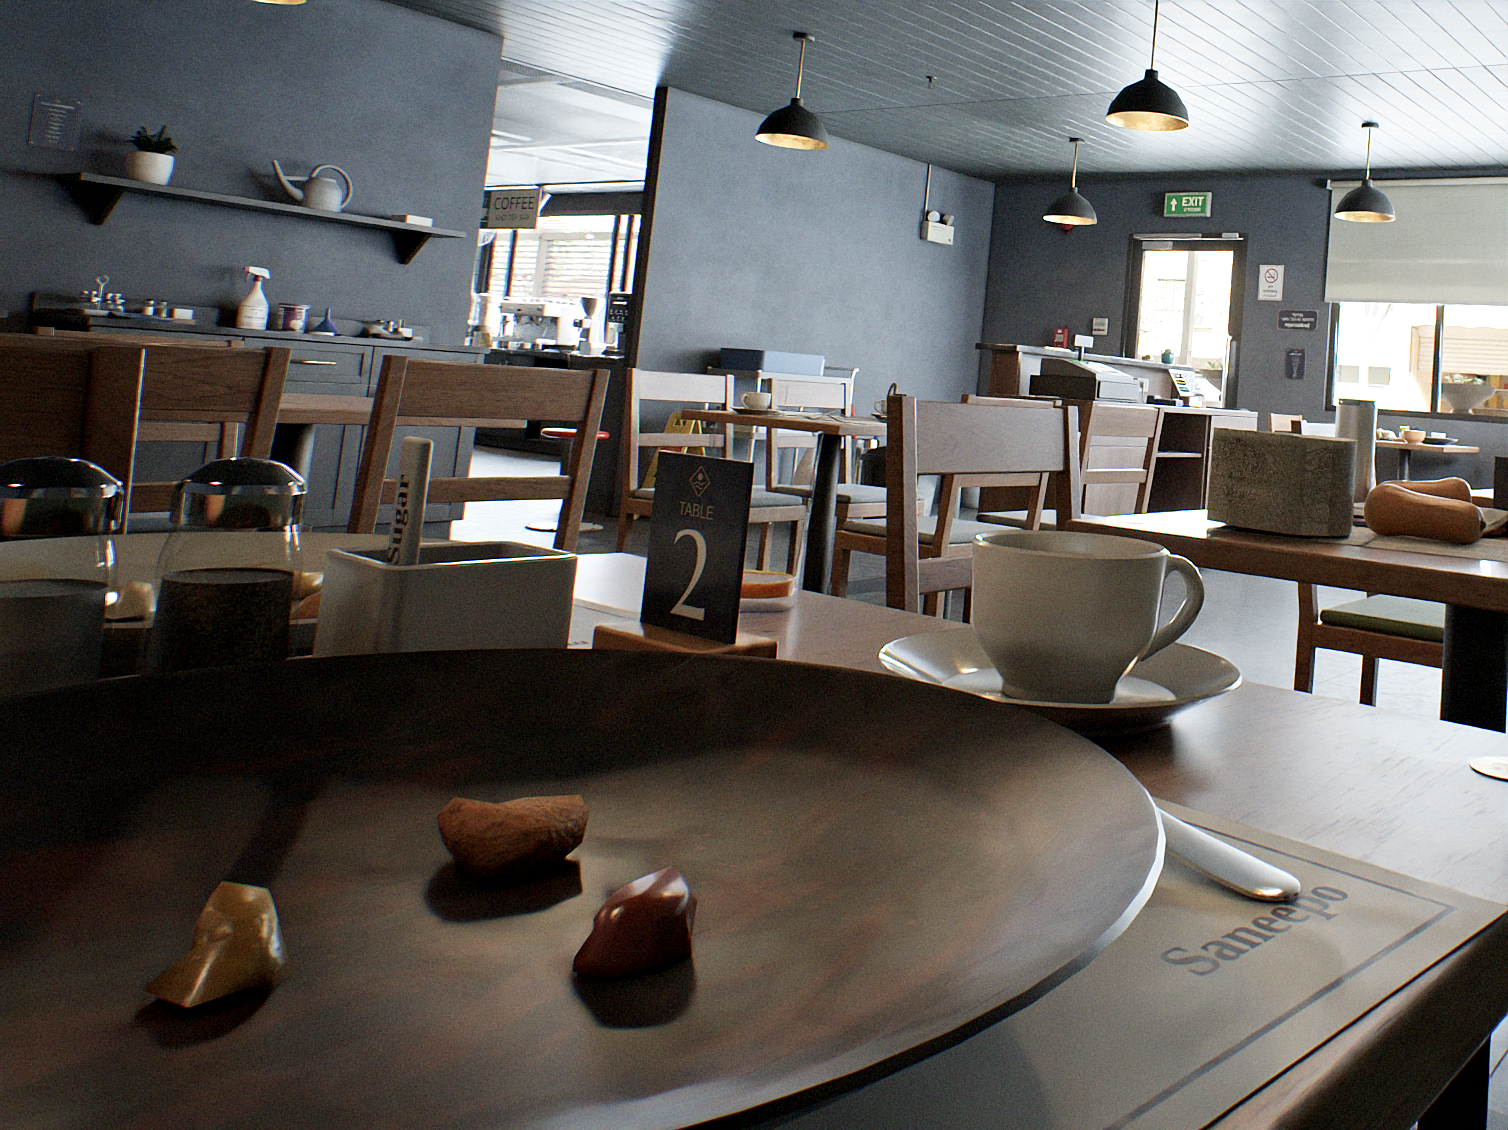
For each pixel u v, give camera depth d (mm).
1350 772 472
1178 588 6047
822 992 233
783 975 243
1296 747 501
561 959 243
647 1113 182
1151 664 587
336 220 5740
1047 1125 229
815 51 6368
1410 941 321
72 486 346
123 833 276
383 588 408
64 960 229
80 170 5049
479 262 13380
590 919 261
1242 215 8893
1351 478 1378
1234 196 8943
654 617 538
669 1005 229
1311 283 8566
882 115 7777
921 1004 213
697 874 289
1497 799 451
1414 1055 288
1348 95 6455
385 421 2186
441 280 6290
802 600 748
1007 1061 249
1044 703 466
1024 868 273
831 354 8555
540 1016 222
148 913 249
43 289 4956
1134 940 310
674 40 6356
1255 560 1237
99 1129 181
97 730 300
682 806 329
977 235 9860
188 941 239
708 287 7677
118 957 231
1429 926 332
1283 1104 242
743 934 260
